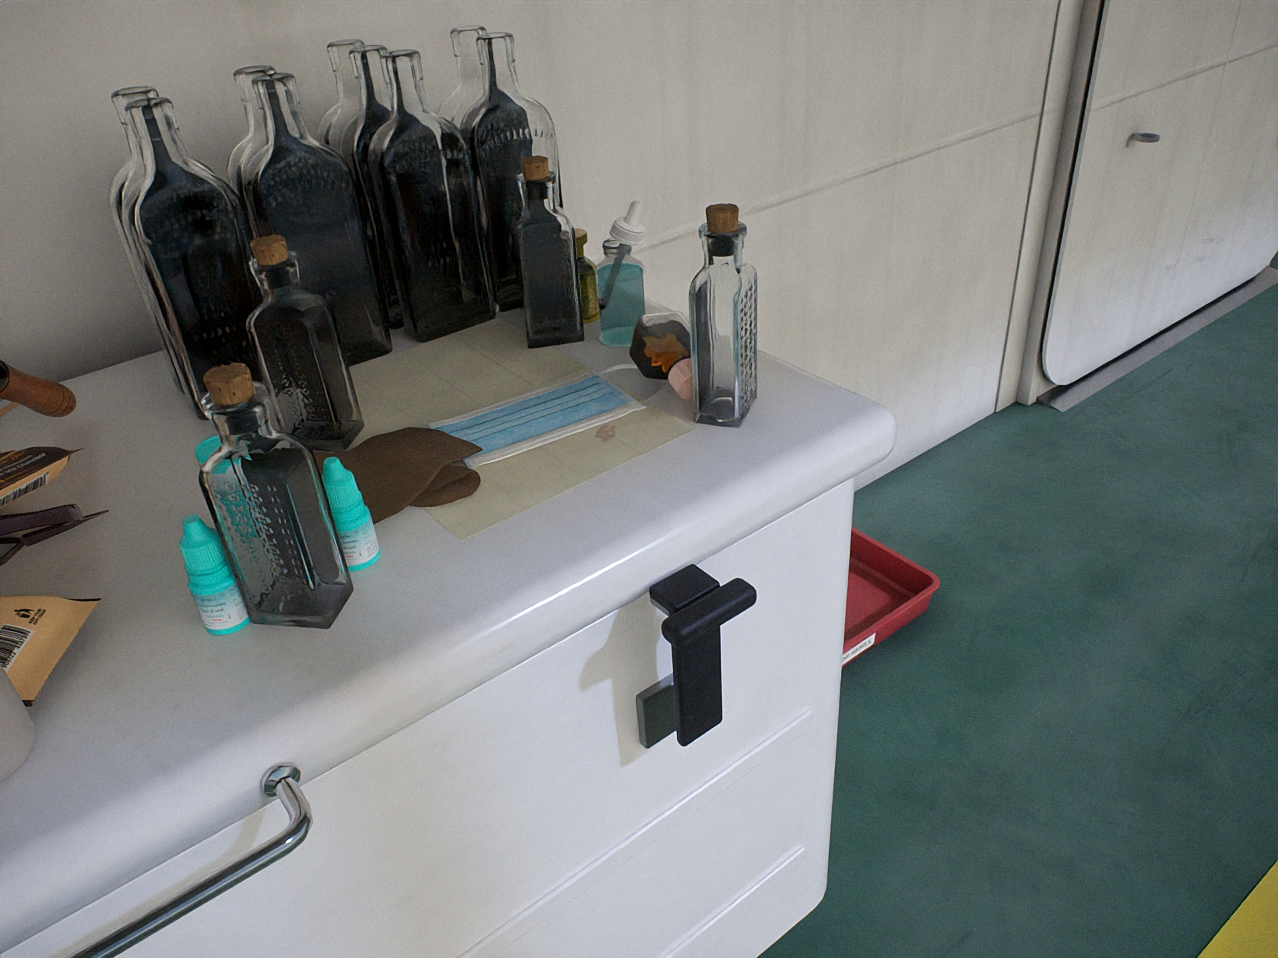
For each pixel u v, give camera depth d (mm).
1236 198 1970
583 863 657
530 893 634
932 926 988
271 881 491
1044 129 1531
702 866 761
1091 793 1108
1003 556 1463
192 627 513
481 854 586
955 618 1359
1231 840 1048
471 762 547
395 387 724
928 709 1225
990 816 1091
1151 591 1380
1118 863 1033
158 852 427
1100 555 1451
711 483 594
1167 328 2029
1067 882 1019
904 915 1000
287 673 480
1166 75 1609
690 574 563
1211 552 1442
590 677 582
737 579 557
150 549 573
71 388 757
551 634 527
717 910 808
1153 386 1851
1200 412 1764
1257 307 2100
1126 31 1484
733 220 586
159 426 697
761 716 724
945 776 1139
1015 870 1034
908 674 1277
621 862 679
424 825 545
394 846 536
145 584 546
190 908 399
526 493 597
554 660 556
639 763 650
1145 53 1542
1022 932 977
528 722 564
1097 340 1845
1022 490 1600
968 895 1014
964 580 1424
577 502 586
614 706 608
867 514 1571
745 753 731
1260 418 1735
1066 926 980
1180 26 1574
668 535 562
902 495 1609
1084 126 1527
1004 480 1626
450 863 572
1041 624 1338
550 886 644
